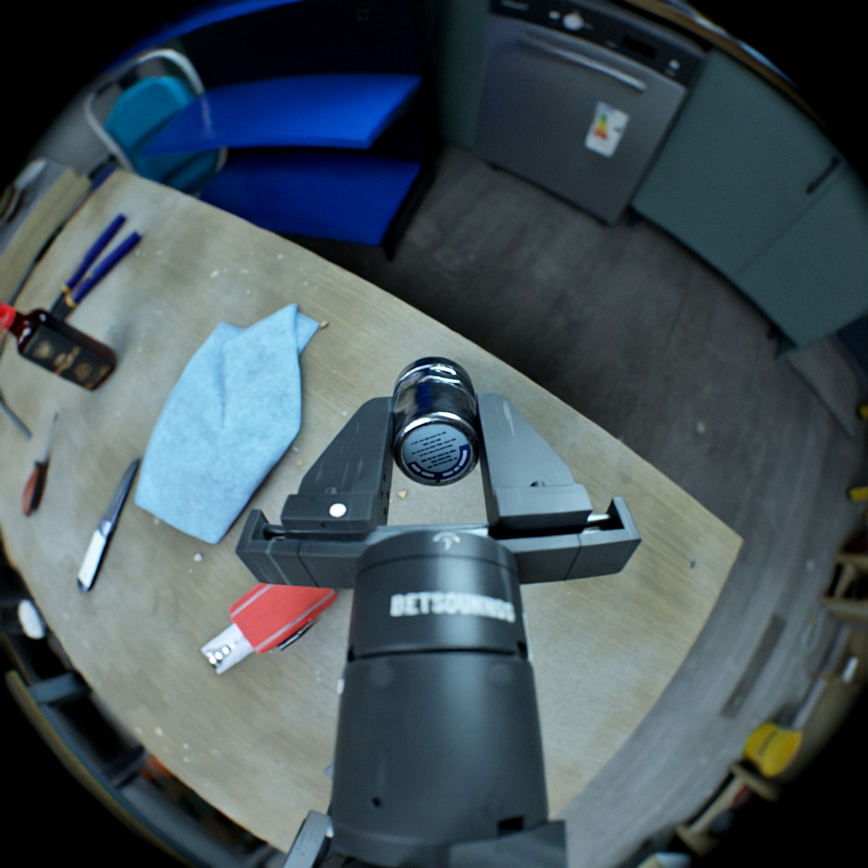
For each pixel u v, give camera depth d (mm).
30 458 288
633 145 749
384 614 89
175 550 274
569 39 537
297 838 111
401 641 81
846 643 734
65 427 297
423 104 851
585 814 758
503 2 497
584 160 904
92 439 294
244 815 211
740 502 988
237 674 252
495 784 54
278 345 294
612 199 976
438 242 1169
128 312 326
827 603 846
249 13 482
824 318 769
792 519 969
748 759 750
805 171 471
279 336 299
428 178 1168
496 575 100
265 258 334
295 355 299
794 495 989
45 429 296
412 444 172
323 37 608
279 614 205
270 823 211
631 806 752
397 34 593
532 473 144
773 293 889
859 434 1040
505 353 1084
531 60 658
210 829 527
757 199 674
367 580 102
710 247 956
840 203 444
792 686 814
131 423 298
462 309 1113
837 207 462
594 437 296
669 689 863
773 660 854
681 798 739
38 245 359
